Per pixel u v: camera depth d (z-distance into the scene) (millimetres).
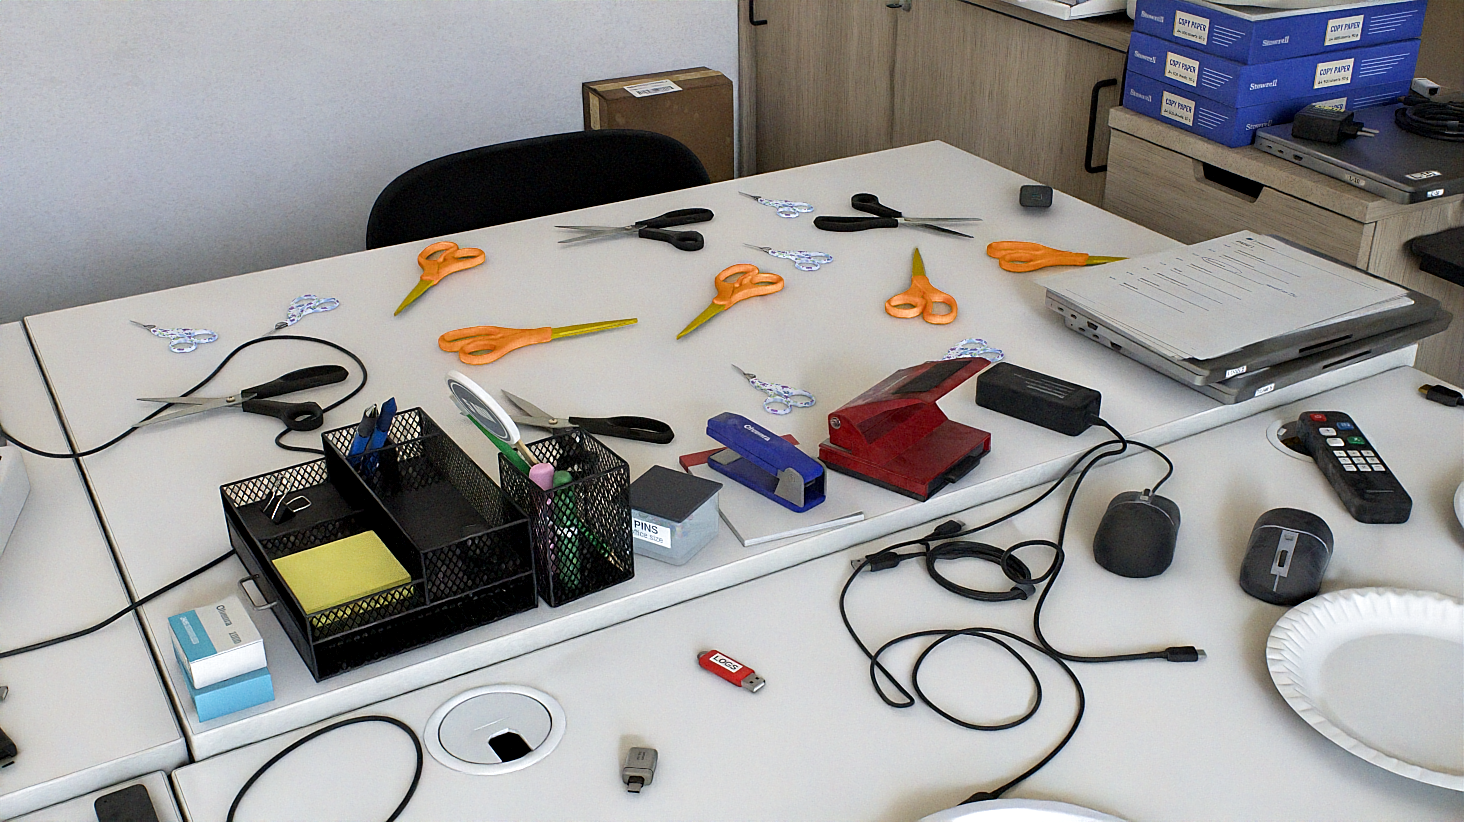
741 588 1173
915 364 1484
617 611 1132
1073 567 1195
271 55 2718
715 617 1139
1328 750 998
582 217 1864
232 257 2834
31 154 2597
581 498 1186
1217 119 1910
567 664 1089
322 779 983
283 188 2826
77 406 1421
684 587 1156
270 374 1478
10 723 1020
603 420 1362
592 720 1033
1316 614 1110
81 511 1266
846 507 1229
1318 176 1800
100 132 2635
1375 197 1733
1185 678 1068
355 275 1703
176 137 2699
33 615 1132
